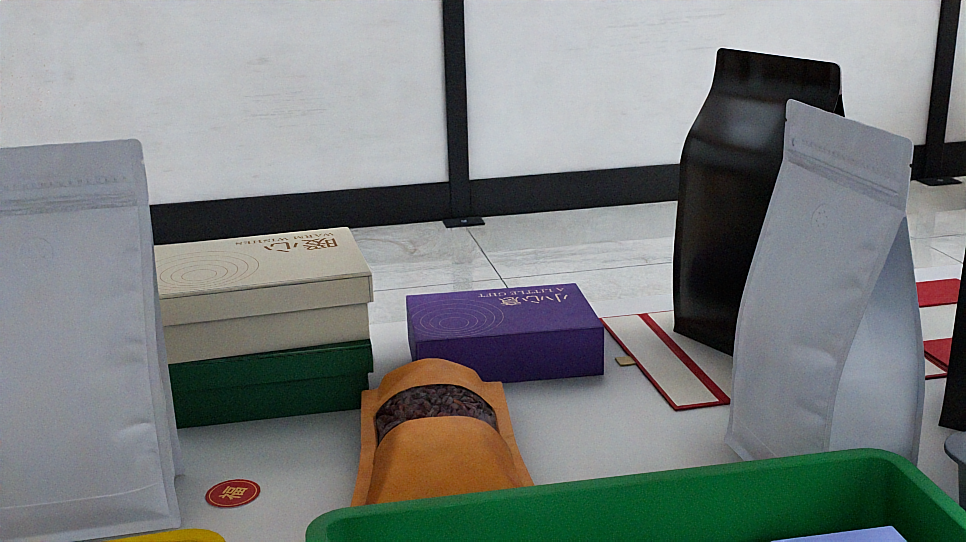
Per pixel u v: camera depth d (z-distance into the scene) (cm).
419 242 210.3
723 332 95.1
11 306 66.6
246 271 85.6
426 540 61.4
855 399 67.5
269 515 73.5
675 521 63.9
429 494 69.9
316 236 93.8
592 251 202.5
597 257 199.2
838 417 67.7
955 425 82.3
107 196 67.5
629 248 203.6
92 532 71.3
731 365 93.7
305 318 85.0
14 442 67.1
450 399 79.3
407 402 79.4
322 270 85.4
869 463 65.2
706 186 92.8
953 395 81.4
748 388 75.0
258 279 83.7
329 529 59.7
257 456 81.2
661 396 89.1
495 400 83.9
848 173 68.0
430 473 71.4
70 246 67.4
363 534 60.6
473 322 93.2
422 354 90.2
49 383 66.9
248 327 84.0
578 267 194.3
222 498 75.6
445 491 70.1
